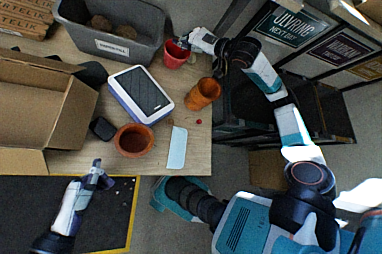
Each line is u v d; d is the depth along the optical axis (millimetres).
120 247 1113
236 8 536
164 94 517
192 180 1232
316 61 837
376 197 920
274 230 336
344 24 600
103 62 561
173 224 1287
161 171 528
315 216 302
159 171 525
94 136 483
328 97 1177
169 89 631
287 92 560
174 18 654
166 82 635
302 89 1042
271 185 1481
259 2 571
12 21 463
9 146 297
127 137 509
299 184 360
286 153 435
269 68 475
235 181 1617
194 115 639
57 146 339
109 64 567
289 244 288
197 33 458
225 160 1645
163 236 1236
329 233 291
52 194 1059
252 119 965
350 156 1059
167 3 592
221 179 1565
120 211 1174
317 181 344
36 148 311
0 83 432
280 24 627
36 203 1018
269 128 745
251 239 363
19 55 373
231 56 422
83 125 409
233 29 693
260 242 341
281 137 494
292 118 506
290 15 587
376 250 182
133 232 1170
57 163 431
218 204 608
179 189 901
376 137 961
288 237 304
